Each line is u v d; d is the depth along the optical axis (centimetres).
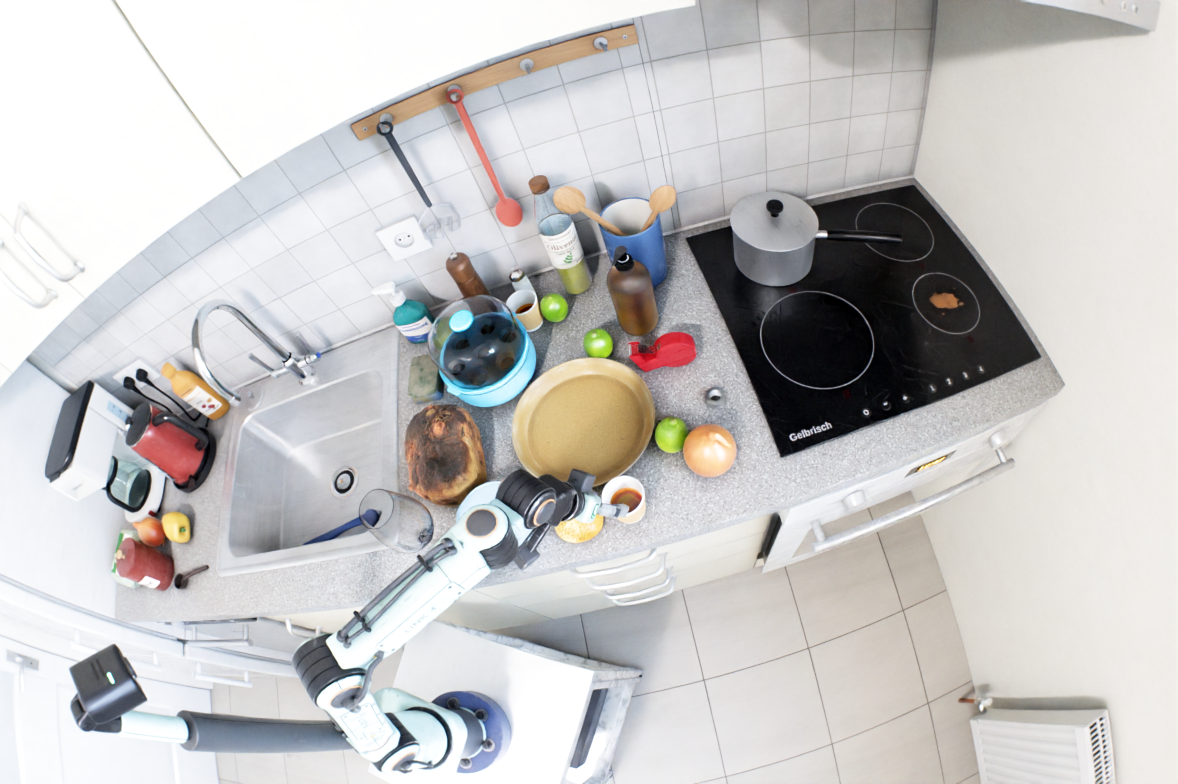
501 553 47.0
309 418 118.8
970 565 112.9
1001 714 84.1
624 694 130.5
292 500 118.5
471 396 89.9
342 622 116.5
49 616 72.6
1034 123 54.0
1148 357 43.1
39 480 83.2
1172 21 15.8
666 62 74.0
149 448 93.9
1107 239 46.8
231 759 150.7
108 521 104.9
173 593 93.0
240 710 162.9
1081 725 48.2
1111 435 54.6
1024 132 57.5
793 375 83.1
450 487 81.9
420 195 83.7
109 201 40.6
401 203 89.0
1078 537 65.4
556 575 99.2
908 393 75.6
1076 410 64.1
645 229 90.0
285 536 113.6
